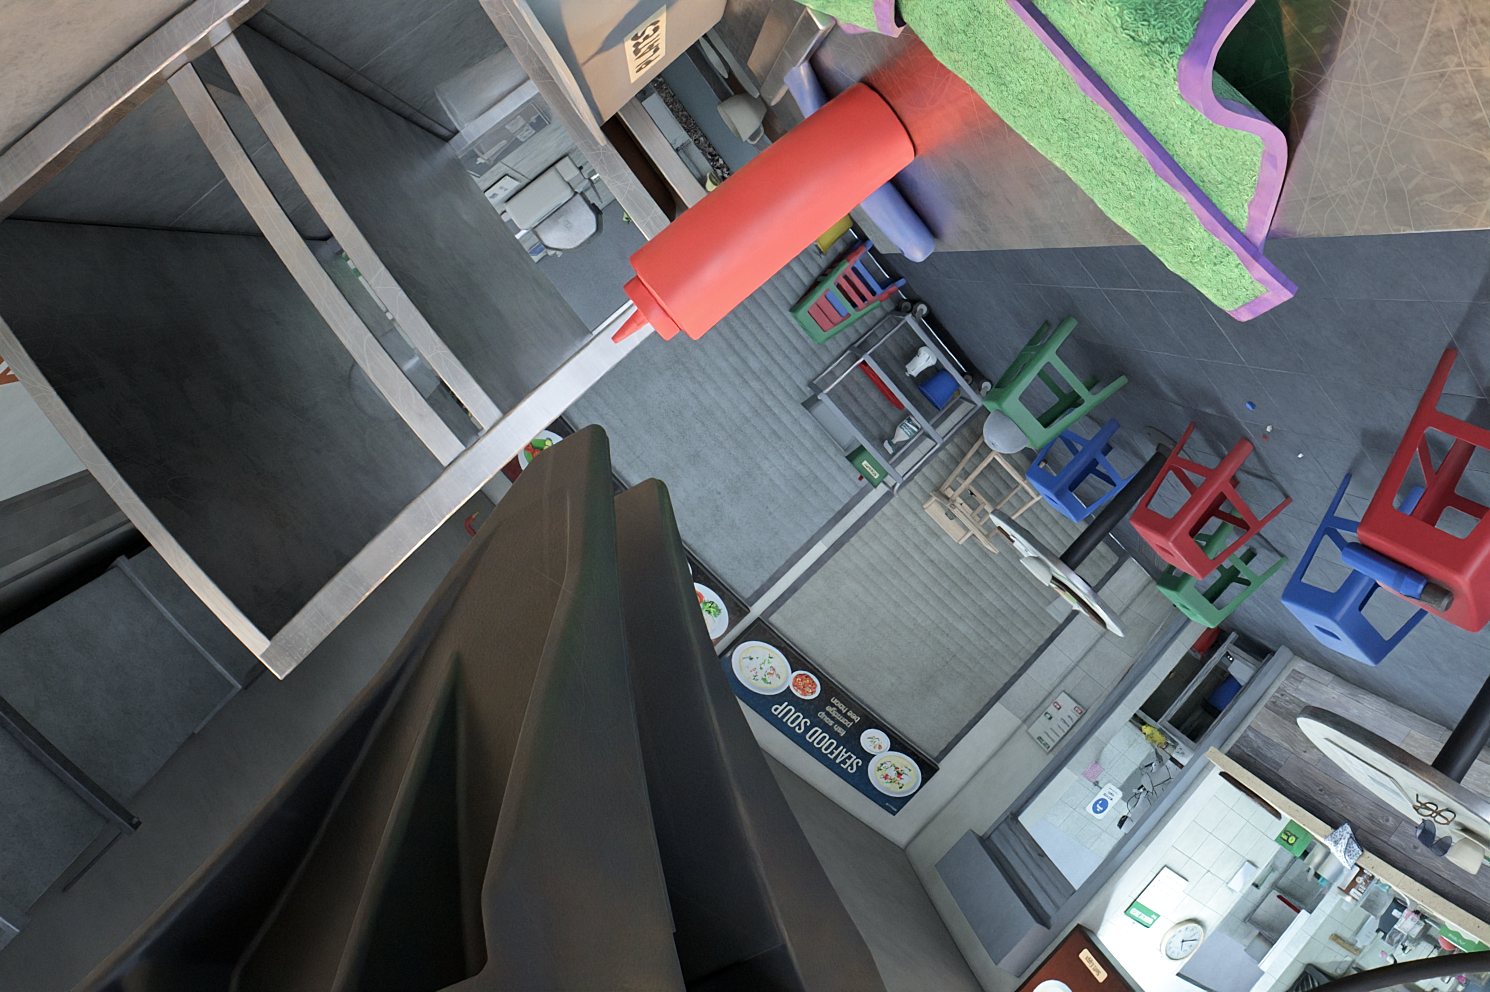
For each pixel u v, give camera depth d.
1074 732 5.424
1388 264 1.807
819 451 5.160
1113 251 2.715
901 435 5.278
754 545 4.857
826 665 5.013
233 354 0.612
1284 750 4.460
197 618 1.209
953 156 0.433
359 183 0.587
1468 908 3.117
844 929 0.082
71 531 0.918
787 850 0.084
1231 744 4.691
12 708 0.646
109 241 0.486
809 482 5.105
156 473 0.403
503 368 0.669
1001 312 4.105
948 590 5.561
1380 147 0.219
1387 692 4.272
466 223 0.939
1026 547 3.290
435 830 0.055
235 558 0.438
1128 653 5.875
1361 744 1.604
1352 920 5.153
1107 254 2.763
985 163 0.409
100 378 0.393
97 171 0.438
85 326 0.403
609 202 3.854
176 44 0.410
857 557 5.225
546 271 3.661
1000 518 3.239
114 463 0.363
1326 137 0.231
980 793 5.300
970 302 4.401
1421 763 1.514
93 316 0.418
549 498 0.091
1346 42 0.203
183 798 0.972
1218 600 5.382
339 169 0.553
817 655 4.989
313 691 1.608
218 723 1.201
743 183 0.410
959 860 4.576
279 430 0.619
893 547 5.372
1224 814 4.609
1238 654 5.554
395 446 0.866
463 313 0.662
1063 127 0.297
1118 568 6.321
